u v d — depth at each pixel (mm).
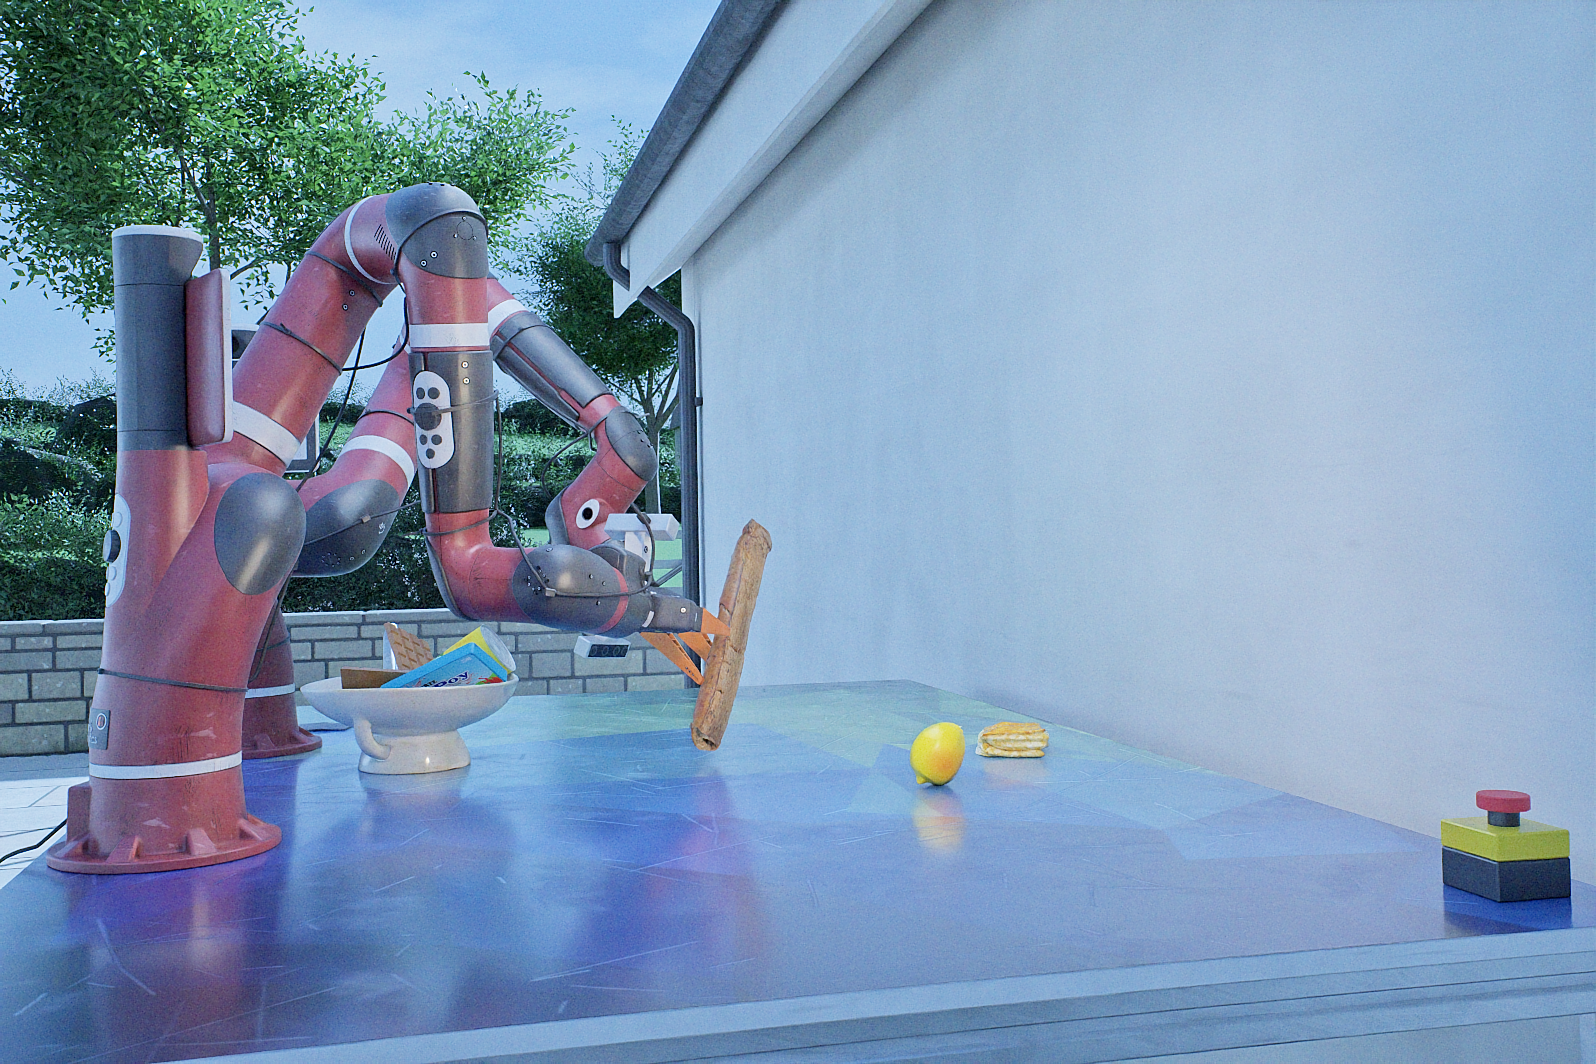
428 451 1707
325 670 9038
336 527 2029
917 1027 1028
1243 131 1979
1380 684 1714
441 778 1903
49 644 8686
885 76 3493
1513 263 1498
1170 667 2194
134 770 1441
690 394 5878
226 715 1484
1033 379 2669
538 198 16956
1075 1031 1068
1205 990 1081
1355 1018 1110
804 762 1976
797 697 2724
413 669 2074
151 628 1451
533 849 1470
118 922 1230
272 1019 975
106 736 1449
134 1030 962
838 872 1349
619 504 2174
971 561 2988
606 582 1711
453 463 1709
